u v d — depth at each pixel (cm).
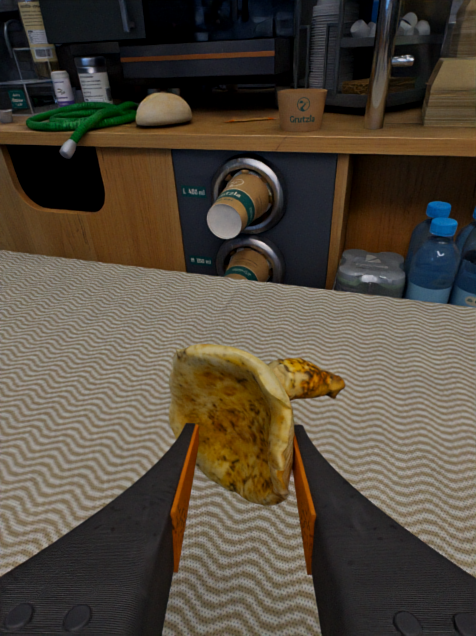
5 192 92.0
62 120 81.2
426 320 49.8
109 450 35.2
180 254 86.1
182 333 49.5
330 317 51.1
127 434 36.6
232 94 128.6
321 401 39.1
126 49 82.0
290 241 76.5
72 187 131.3
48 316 53.9
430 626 6.8
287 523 29.2
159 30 91.8
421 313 51.1
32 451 35.4
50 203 123.3
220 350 12.0
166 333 49.6
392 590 7.4
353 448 34.4
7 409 39.8
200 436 15.0
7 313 55.0
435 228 56.8
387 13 57.7
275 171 68.9
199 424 14.9
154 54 80.8
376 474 32.2
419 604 7.2
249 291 57.4
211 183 73.4
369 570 7.9
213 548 27.9
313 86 86.0
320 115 66.5
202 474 32.9
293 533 28.6
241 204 63.3
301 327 49.6
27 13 100.0
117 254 91.6
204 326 50.5
